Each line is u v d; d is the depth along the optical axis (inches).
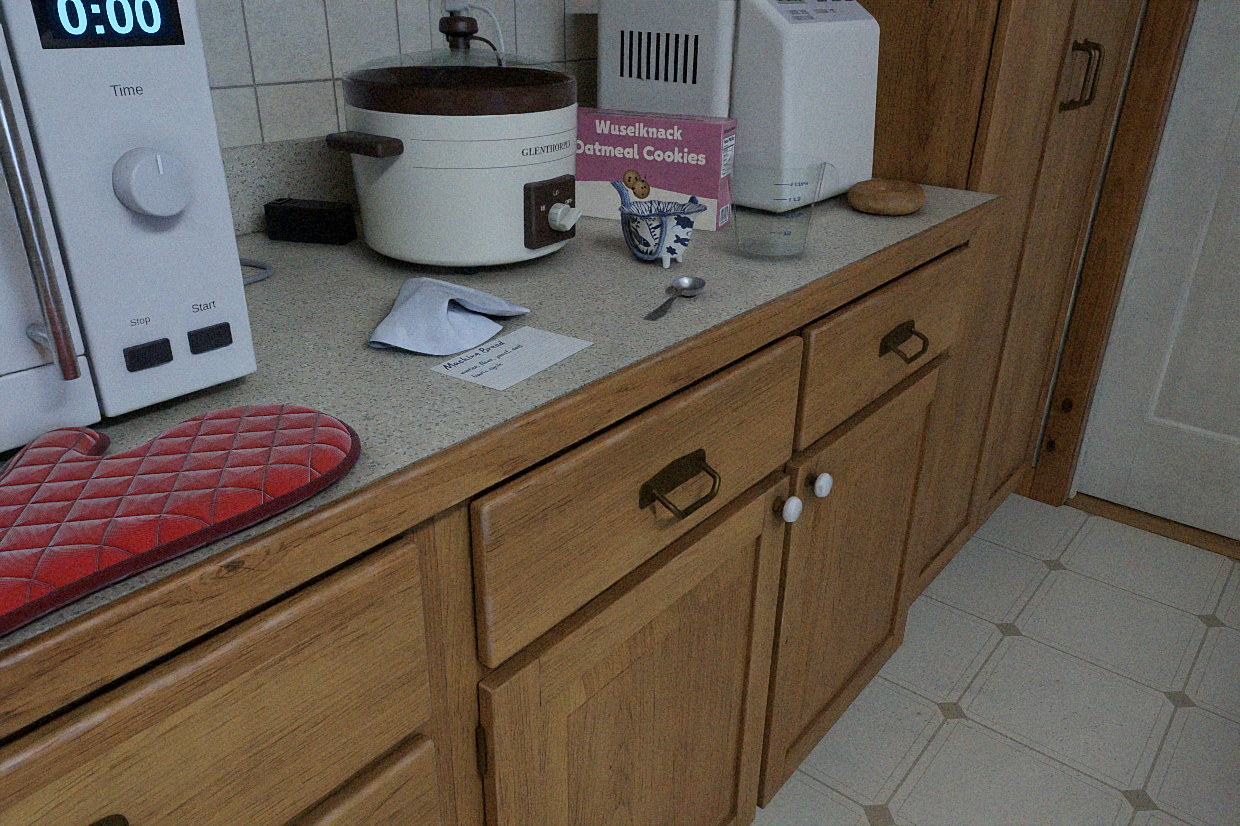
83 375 24.05
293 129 45.47
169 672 20.95
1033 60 58.22
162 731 21.04
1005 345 71.72
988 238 61.35
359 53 47.12
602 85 53.48
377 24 47.47
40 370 23.24
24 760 18.82
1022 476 89.10
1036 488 94.09
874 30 51.02
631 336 32.81
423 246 37.88
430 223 37.36
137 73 23.07
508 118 36.03
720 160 45.08
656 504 35.06
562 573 31.50
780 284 38.63
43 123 21.83
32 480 20.87
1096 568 83.92
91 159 22.80
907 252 45.22
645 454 33.48
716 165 45.23
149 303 24.83
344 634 24.49
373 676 25.78
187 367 26.14
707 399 35.85
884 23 56.36
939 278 52.14
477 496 28.31
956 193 55.37
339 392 28.08
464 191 36.72
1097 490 94.30
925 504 62.23
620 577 34.54
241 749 22.92
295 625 23.13
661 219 39.20
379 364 30.13
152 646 19.30
